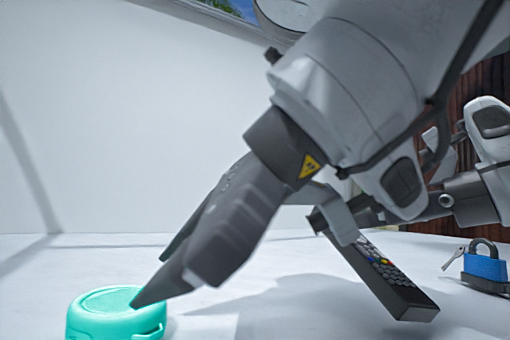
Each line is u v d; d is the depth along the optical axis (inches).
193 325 9.74
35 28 29.65
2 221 27.34
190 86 39.91
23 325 8.79
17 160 28.27
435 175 9.45
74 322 6.92
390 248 27.78
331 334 9.19
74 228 31.05
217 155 41.78
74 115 31.55
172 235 34.62
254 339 8.85
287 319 10.55
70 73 31.40
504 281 13.02
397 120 4.85
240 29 45.11
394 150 4.90
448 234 70.28
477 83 67.16
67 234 29.51
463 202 8.30
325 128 5.28
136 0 35.94
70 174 31.11
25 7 29.31
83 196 31.79
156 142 36.98
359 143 5.02
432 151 9.75
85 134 32.18
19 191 28.24
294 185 6.07
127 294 8.64
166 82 37.99
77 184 31.49
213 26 42.36
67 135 31.07
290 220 48.66
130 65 35.35
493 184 7.67
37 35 29.72
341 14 4.87
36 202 29.06
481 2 4.13
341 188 56.39
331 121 4.77
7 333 8.30
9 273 14.28
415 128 4.64
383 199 5.90
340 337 8.95
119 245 25.20
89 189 32.20
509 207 7.46
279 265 20.25
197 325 9.76
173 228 37.67
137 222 35.14
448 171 9.14
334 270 18.71
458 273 17.32
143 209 35.65
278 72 5.33
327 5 5.50
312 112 5.20
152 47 37.02
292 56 5.28
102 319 6.89
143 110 36.16
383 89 4.57
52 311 9.92
